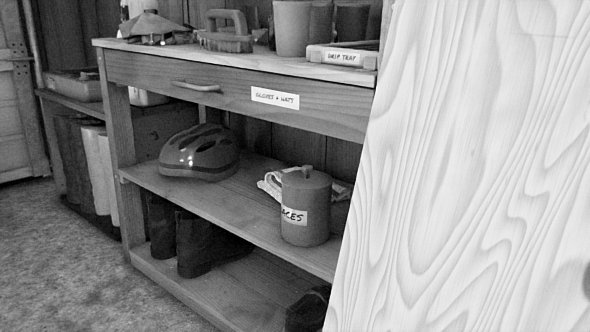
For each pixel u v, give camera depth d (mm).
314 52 761
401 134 560
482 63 497
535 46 462
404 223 556
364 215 593
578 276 435
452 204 517
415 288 546
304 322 976
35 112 1997
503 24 483
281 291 1211
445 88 524
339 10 982
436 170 530
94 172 1592
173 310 1211
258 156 1435
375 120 584
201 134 1229
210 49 947
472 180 503
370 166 588
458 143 513
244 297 1183
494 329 486
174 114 1537
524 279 467
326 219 901
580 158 435
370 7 1060
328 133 734
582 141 434
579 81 436
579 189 436
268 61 780
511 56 477
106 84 1221
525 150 468
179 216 1215
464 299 507
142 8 1163
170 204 1307
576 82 438
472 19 504
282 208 908
